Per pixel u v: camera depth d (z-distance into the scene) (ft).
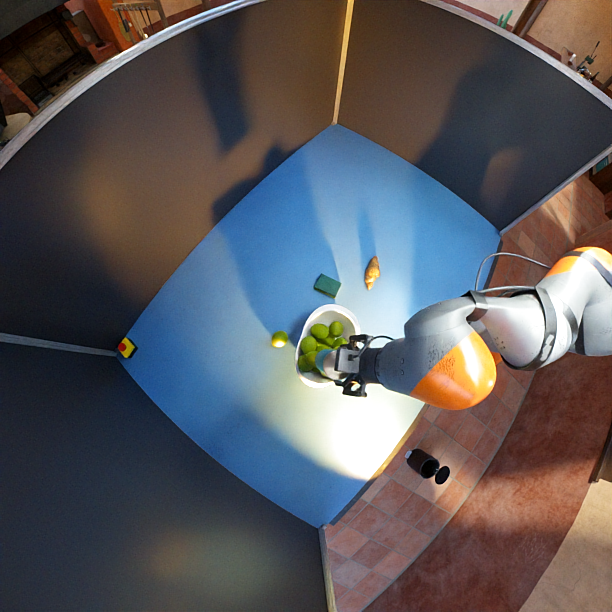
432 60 2.317
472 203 4.022
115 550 0.920
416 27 2.026
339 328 3.181
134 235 2.541
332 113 4.275
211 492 2.262
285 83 2.728
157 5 4.136
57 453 1.193
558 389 4.695
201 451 2.972
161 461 2.160
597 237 5.620
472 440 5.568
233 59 1.870
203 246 3.811
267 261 3.747
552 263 7.036
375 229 3.904
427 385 1.035
